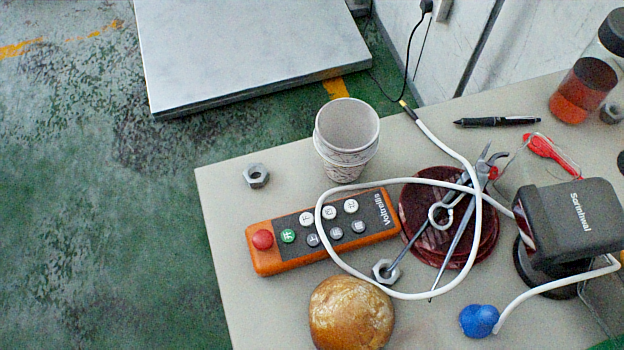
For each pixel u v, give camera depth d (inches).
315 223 21.56
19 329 48.81
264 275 21.07
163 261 52.38
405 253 20.96
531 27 35.09
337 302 18.87
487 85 43.79
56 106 62.81
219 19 65.66
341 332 18.40
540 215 15.53
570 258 15.78
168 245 53.27
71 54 67.26
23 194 56.50
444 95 53.54
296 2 67.11
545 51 34.31
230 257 22.23
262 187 23.97
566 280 17.79
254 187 23.93
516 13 36.39
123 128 60.95
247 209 23.40
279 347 20.27
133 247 53.18
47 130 60.95
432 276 21.70
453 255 21.28
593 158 24.61
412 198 22.51
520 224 16.75
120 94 63.61
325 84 64.02
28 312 49.68
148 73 61.14
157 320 49.29
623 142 25.08
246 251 22.36
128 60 66.51
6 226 54.49
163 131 60.65
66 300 50.31
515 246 22.01
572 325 20.52
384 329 18.91
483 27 37.68
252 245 21.16
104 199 56.09
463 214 22.13
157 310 49.79
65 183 57.17
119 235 53.88
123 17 70.68
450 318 20.78
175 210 55.33
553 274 20.60
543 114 25.98
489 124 25.25
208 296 50.48
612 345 19.99
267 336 20.50
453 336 20.40
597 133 25.36
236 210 23.38
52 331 48.73
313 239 20.95
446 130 25.51
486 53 42.38
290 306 21.11
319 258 21.38
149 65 61.79
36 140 60.23
